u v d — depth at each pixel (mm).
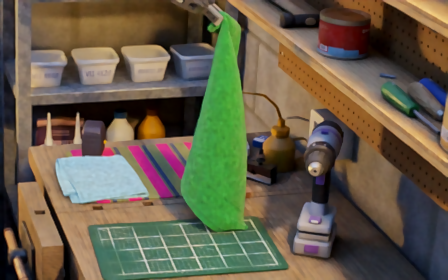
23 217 2435
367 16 2159
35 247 2290
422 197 2175
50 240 2227
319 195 2228
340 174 2549
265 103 2989
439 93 1909
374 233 2332
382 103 1919
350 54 2143
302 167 2650
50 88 3029
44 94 2983
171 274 2113
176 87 3091
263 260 2186
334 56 2149
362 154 2429
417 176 2098
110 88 3054
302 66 2609
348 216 2405
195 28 3406
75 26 3306
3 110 3280
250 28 3065
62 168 2524
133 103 3448
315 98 2661
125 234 2261
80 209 2370
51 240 2227
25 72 2940
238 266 2157
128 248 2204
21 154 3020
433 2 1778
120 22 3341
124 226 2296
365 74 2068
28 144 3016
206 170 2256
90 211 2364
